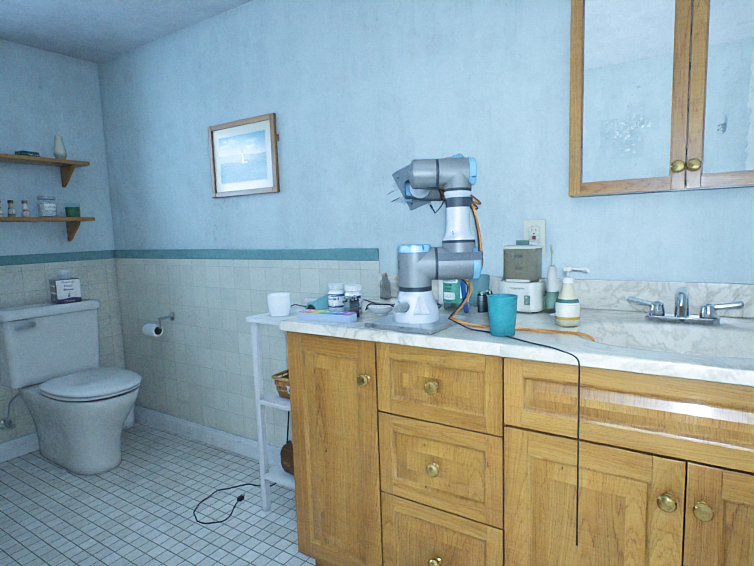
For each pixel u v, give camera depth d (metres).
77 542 1.814
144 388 2.930
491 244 1.658
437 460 1.239
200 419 2.658
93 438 2.282
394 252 1.872
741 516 0.899
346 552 1.455
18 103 2.512
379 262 1.915
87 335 2.635
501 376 1.119
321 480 1.470
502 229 1.631
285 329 1.450
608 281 1.452
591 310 1.463
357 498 1.406
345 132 1.934
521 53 1.535
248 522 1.905
